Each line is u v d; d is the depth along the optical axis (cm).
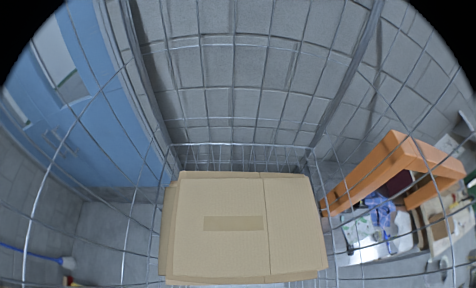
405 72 32.3
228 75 48.5
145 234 144.5
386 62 32.6
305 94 54.4
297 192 56.7
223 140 79.1
